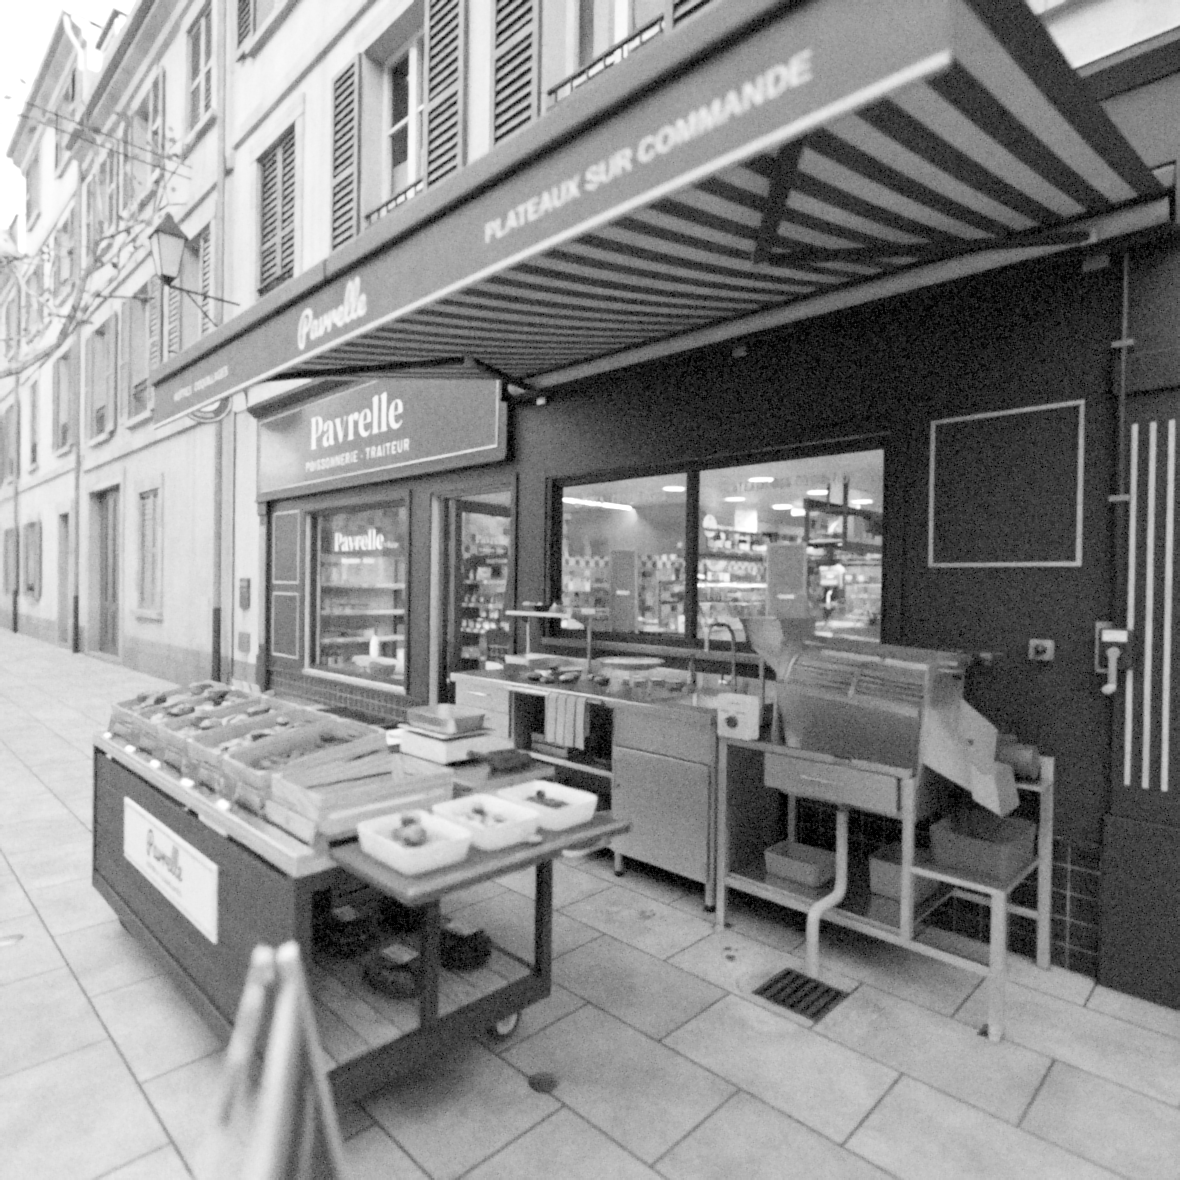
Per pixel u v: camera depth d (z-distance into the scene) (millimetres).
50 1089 2044
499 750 2235
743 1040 2310
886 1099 2052
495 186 1643
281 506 7712
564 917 3148
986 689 2972
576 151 1462
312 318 2276
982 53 1425
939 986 2642
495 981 2170
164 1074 2113
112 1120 1930
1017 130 1801
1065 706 2781
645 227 2153
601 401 4480
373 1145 1858
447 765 2218
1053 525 2811
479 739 2287
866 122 1652
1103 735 2697
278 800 1905
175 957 2309
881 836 3269
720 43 1210
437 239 1801
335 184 6760
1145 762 2577
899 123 1678
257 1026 1827
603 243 2243
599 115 1400
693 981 2652
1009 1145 1888
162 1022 2361
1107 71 2583
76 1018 2375
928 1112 2004
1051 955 2810
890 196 2148
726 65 1215
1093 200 2486
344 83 6709
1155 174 2469
